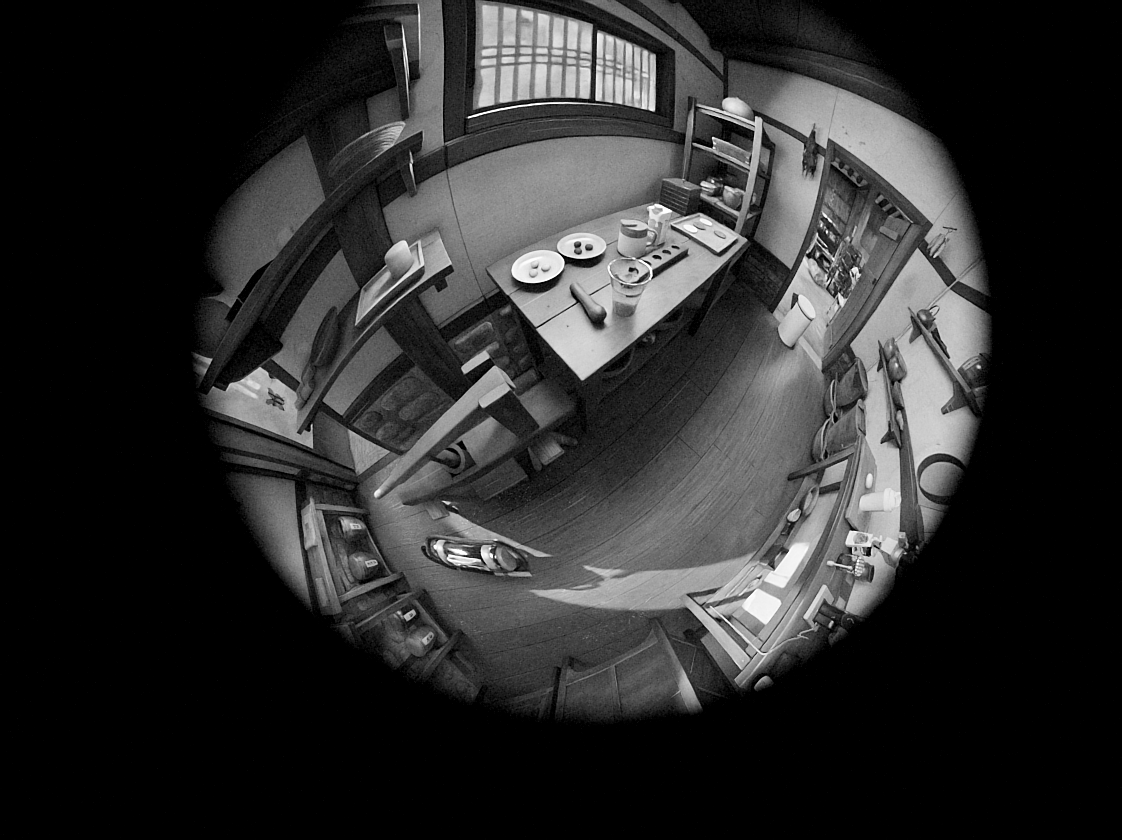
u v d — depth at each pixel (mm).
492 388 462
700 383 1307
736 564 379
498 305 904
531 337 965
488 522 744
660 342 1226
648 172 953
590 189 833
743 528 612
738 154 677
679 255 713
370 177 147
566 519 824
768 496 720
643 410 1216
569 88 399
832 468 460
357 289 370
